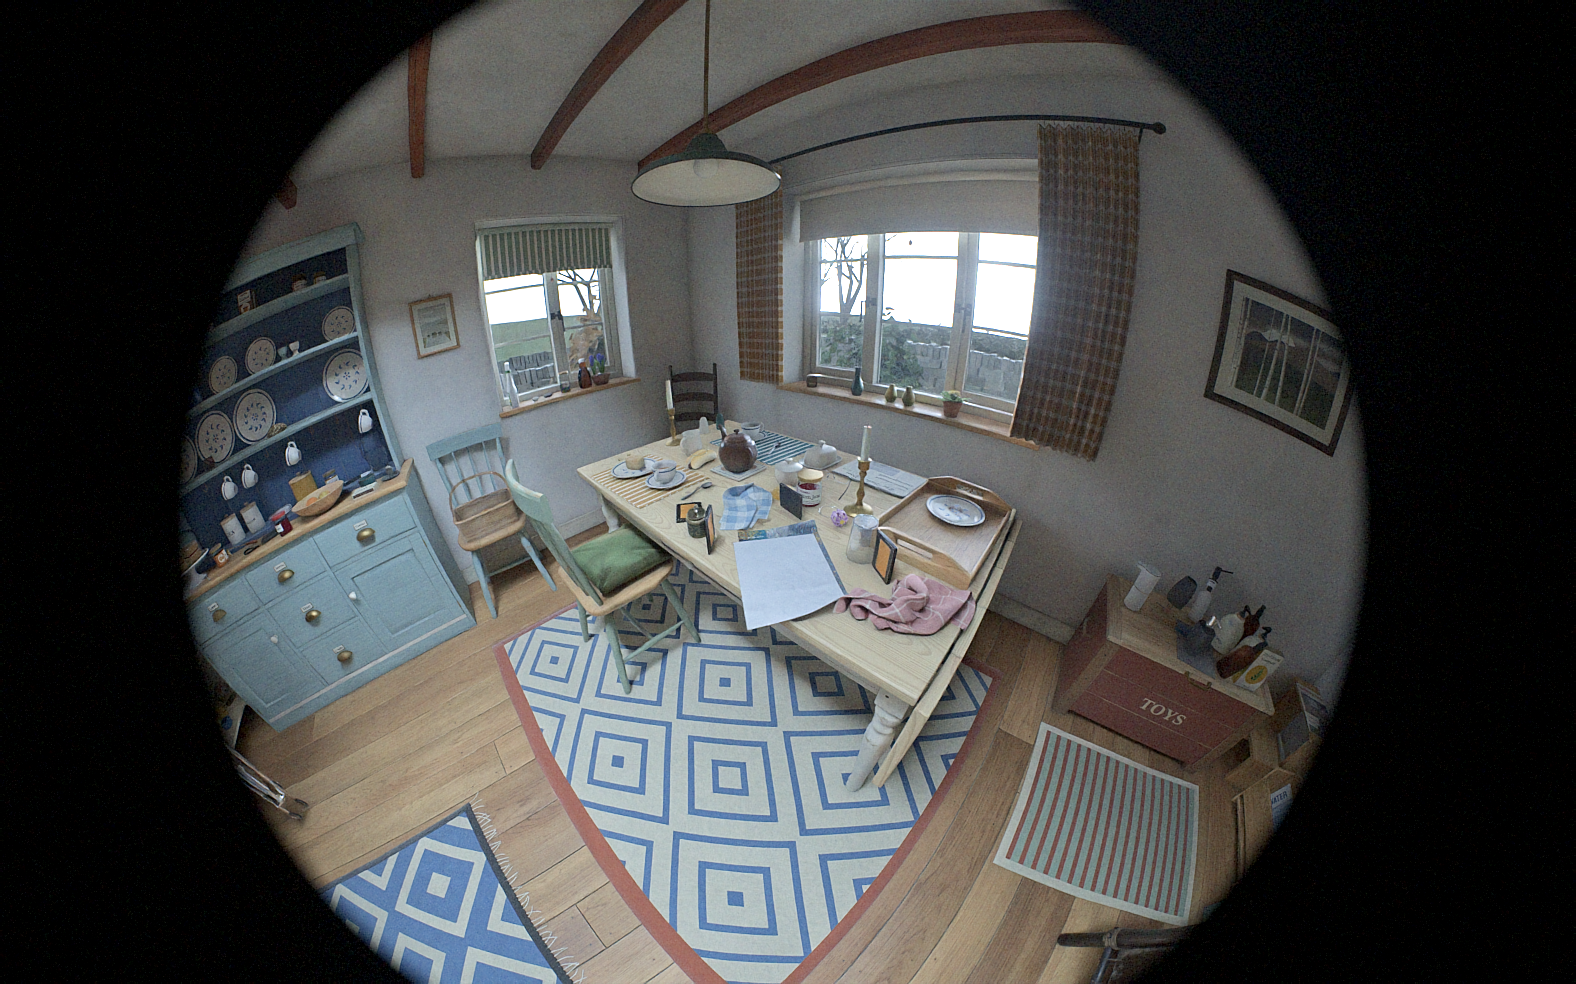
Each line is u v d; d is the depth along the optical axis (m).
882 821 0.864
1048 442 1.131
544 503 0.822
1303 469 0.436
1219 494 0.738
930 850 0.761
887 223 1.356
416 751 0.870
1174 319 0.682
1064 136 0.586
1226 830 0.385
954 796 0.905
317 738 0.697
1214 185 0.340
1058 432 1.077
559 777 0.945
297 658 0.736
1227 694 0.550
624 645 1.508
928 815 0.860
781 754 1.095
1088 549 1.215
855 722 1.194
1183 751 0.686
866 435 0.922
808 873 0.737
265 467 0.698
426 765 0.837
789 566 0.832
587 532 2.332
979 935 0.494
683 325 2.362
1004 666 1.346
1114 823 0.645
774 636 1.579
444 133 0.659
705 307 2.245
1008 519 0.984
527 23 0.310
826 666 1.427
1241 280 0.427
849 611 0.705
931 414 1.524
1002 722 1.117
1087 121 0.493
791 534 0.948
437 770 0.837
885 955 0.500
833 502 1.098
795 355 2.072
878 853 0.774
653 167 0.500
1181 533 0.891
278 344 0.603
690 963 0.489
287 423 0.757
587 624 1.469
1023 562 1.461
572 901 0.594
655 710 1.235
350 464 1.091
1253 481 0.617
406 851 0.526
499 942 0.407
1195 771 0.638
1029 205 0.923
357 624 1.001
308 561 0.781
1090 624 1.141
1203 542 0.823
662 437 2.601
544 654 1.419
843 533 0.950
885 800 0.925
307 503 0.786
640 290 2.021
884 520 0.972
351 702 0.931
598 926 0.545
